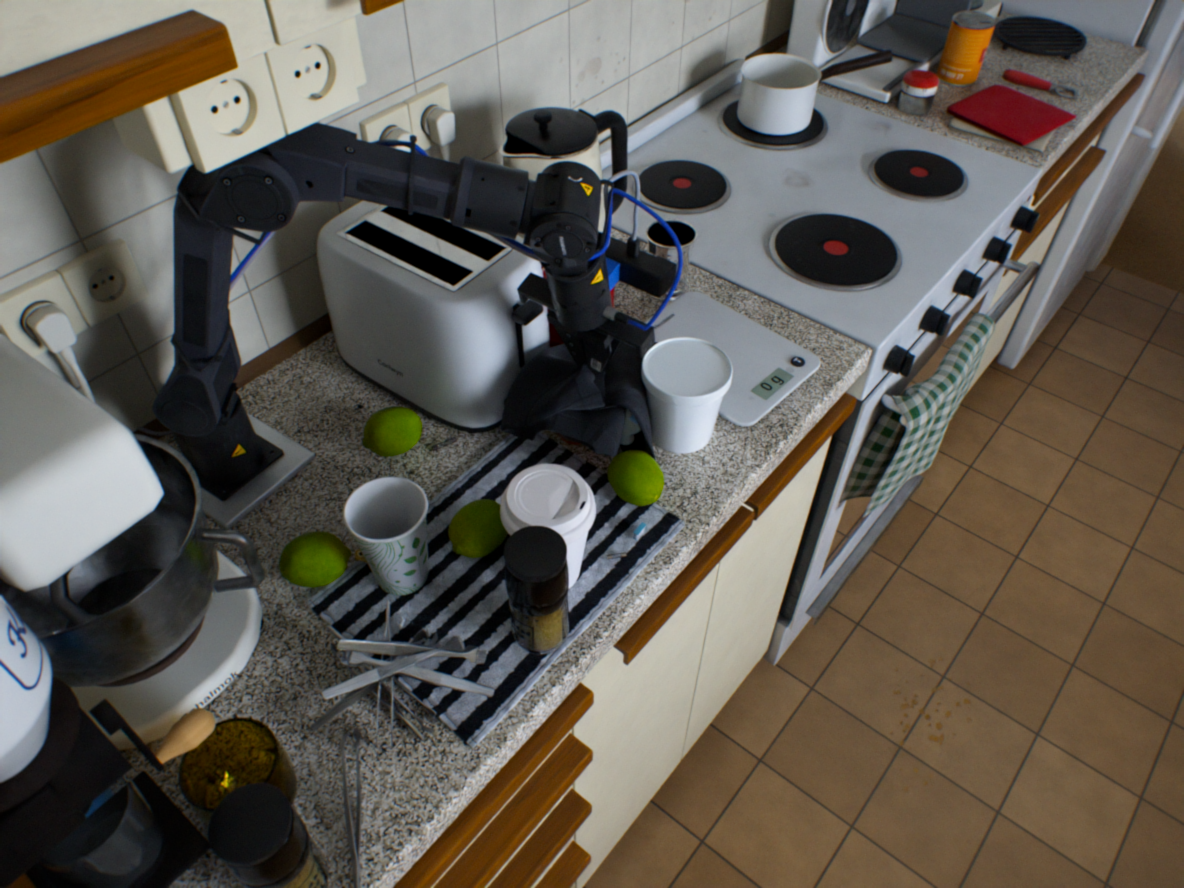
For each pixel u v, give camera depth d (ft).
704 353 3.314
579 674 2.845
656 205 4.564
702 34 5.139
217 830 2.008
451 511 3.202
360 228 3.373
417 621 2.892
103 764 1.798
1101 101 5.398
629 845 5.318
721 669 4.953
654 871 5.219
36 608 2.681
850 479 4.616
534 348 3.423
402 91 3.622
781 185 4.726
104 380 3.193
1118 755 5.708
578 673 2.832
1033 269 4.965
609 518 3.185
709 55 5.306
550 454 3.391
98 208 2.877
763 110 4.938
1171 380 8.103
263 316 3.619
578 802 3.639
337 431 3.490
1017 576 6.641
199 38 1.691
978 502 7.122
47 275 2.835
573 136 3.607
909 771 5.631
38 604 2.691
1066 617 6.402
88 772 1.779
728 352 3.727
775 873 5.215
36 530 1.989
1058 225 7.013
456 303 3.044
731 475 3.344
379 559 2.766
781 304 4.055
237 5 1.831
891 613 6.418
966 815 5.447
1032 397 7.944
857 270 4.175
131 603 2.263
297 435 3.474
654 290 2.850
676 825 5.398
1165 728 5.834
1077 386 8.044
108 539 2.162
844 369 3.747
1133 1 5.824
